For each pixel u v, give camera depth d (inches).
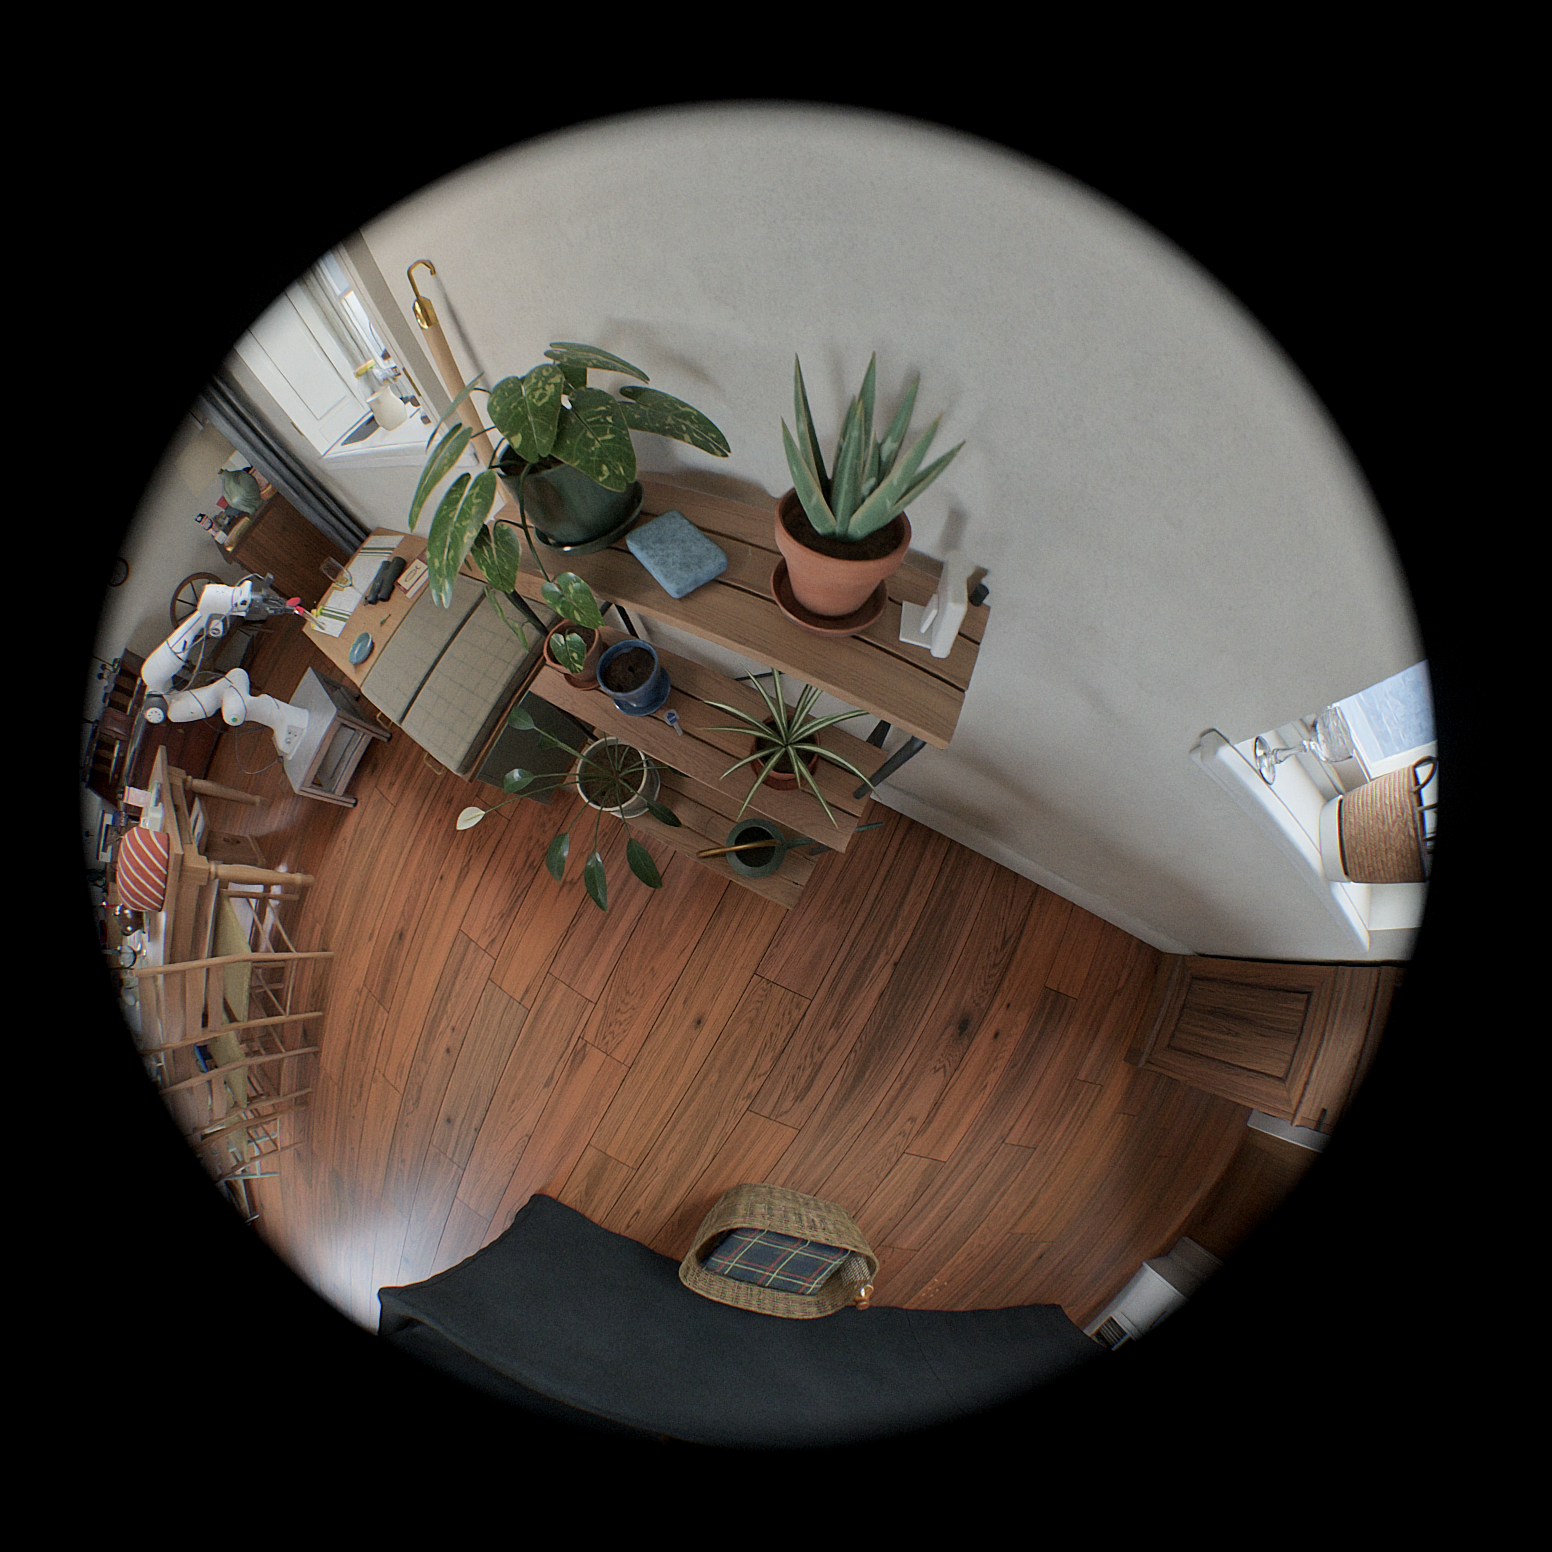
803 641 13.85
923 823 47.57
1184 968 36.09
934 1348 17.76
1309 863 9.86
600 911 45.73
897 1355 17.21
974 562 14.09
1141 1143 32.66
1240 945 25.64
